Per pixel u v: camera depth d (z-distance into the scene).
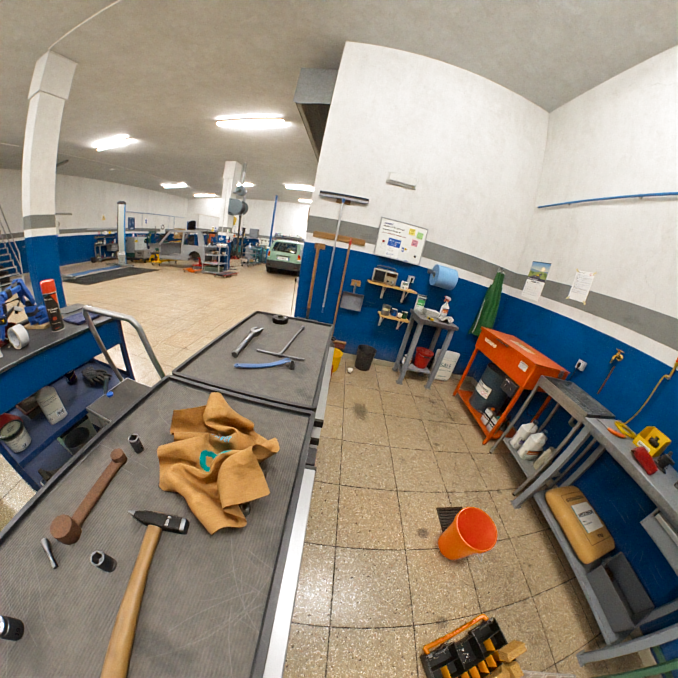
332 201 2.129
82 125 1.946
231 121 3.126
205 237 9.477
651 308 0.673
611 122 0.612
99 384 0.892
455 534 0.787
